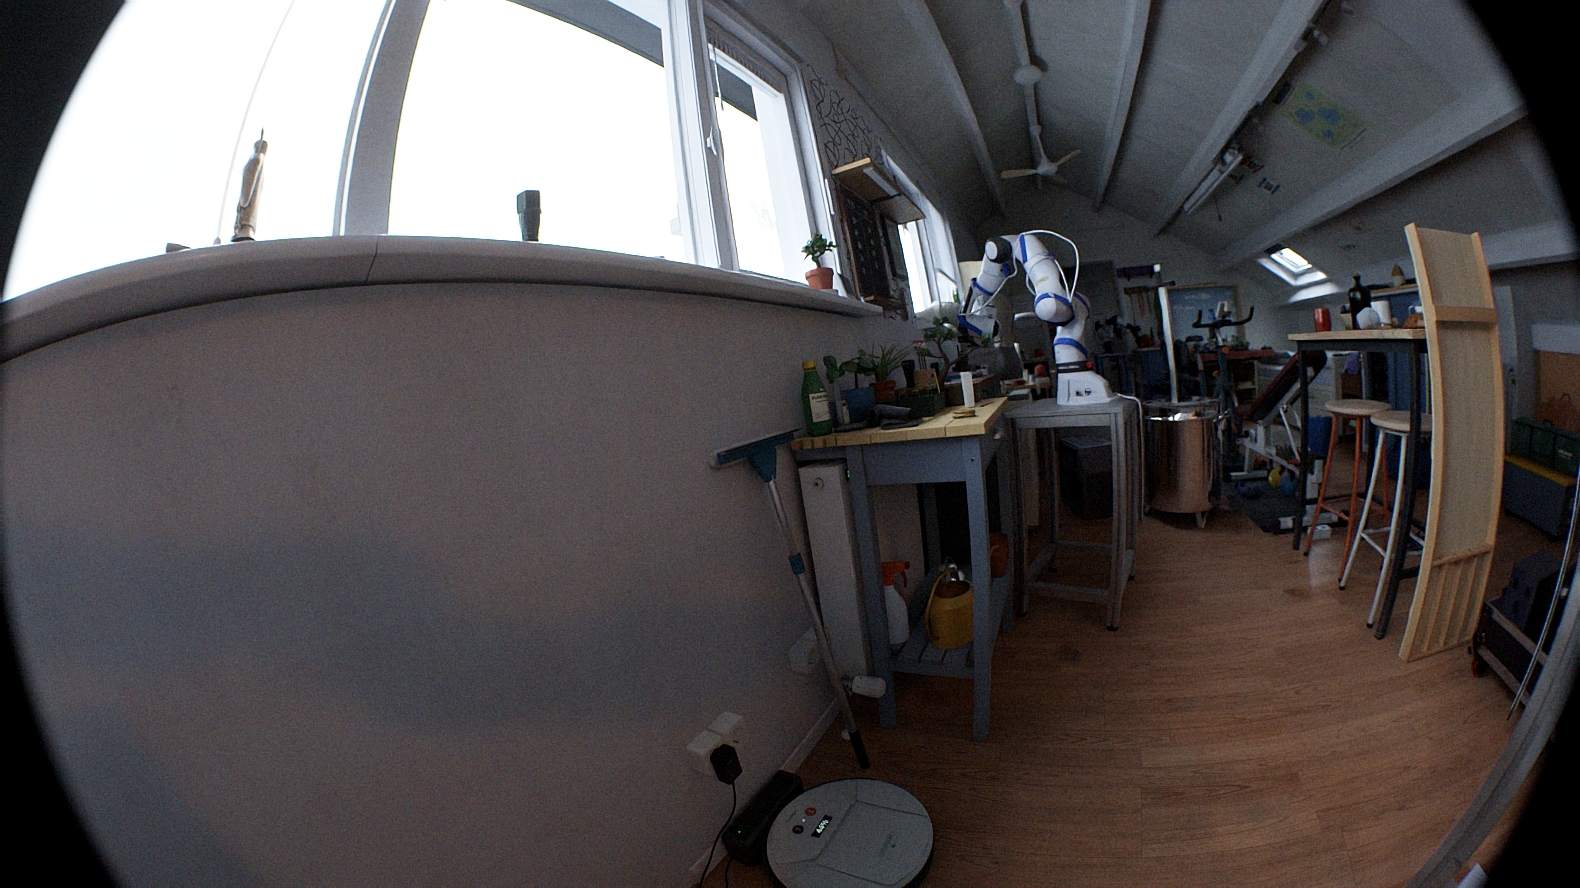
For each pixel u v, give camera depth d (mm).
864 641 1086
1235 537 1490
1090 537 1989
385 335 365
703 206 964
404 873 253
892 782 890
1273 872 263
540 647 513
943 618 1007
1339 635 662
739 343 935
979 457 851
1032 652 1263
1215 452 1624
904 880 558
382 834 255
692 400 808
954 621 1001
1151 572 1494
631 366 690
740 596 882
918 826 671
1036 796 731
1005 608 1404
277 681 216
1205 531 1652
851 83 1801
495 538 481
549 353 563
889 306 1713
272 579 238
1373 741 312
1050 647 1260
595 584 604
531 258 465
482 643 444
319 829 190
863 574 1032
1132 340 4555
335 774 238
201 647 145
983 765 873
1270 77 891
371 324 349
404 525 382
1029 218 4861
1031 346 5234
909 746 1001
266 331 238
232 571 197
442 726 373
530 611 509
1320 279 2285
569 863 455
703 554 804
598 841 510
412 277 384
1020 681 1144
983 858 618
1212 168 2217
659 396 740
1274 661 754
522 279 523
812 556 1084
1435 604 337
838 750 1036
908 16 1648
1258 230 2515
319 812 200
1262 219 2305
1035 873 543
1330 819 259
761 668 918
